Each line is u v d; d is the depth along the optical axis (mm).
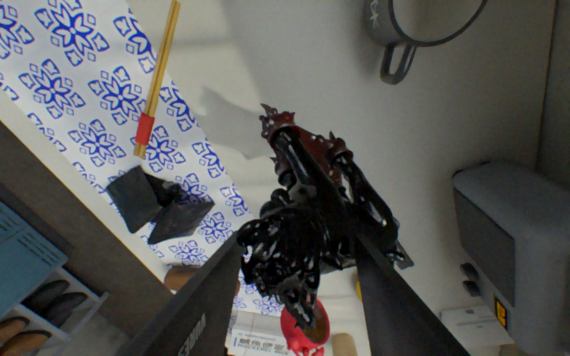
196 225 403
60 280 1567
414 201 381
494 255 286
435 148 335
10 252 1242
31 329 1412
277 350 550
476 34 266
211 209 407
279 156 177
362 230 128
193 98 315
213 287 72
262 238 85
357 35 271
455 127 319
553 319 270
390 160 347
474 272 364
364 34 270
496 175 293
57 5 269
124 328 2052
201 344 63
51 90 317
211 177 374
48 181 1301
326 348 627
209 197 394
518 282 262
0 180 1312
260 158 355
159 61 288
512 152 333
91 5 267
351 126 325
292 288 92
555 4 254
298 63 289
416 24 259
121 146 354
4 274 1198
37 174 1280
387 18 190
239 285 472
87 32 281
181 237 415
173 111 324
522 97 296
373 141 334
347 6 258
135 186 360
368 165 353
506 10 254
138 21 274
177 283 449
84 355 1779
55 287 1529
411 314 53
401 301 58
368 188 157
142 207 363
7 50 295
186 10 267
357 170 173
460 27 187
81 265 1650
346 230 109
